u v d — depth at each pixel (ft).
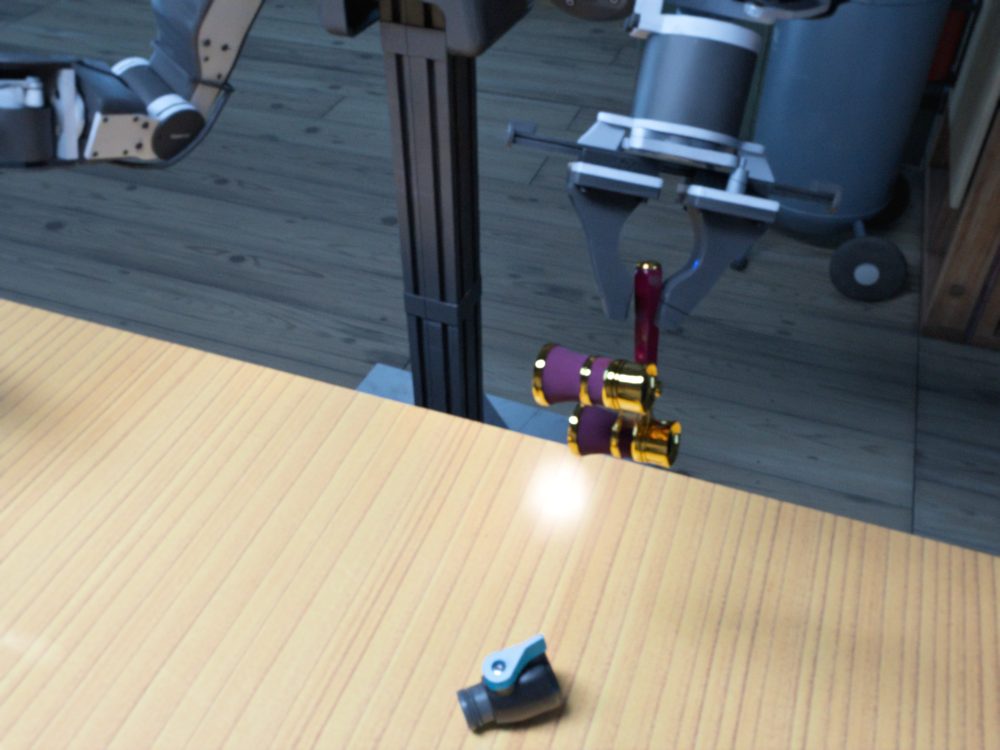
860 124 6.815
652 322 1.653
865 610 2.280
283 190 9.021
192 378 2.951
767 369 6.957
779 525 2.485
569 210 8.714
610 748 2.014
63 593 2.328
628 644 2.210
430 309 3.170
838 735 2.035
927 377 6.884
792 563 2.389
